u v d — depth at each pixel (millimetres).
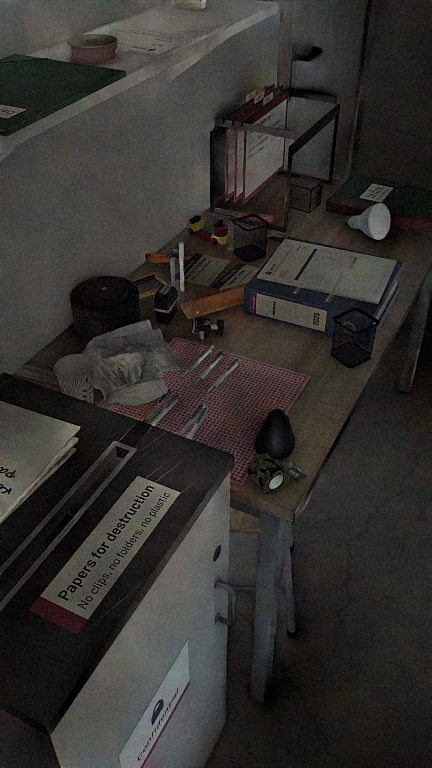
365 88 3371
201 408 1424
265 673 1626
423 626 1902
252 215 1911
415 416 2558
